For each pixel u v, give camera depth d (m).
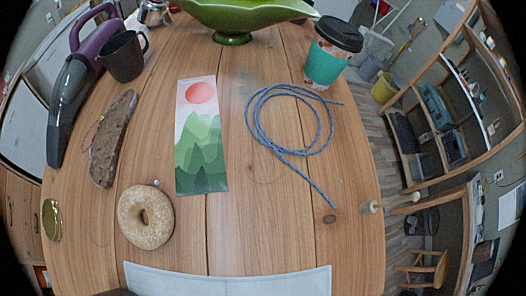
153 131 0.228
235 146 0.239
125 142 0.213
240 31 0.293
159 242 0.152
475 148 0.533
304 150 0.249
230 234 0.190
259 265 0.177
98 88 0.242
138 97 0.248
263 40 0.362
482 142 0.451
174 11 0.387
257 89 0.289
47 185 0.131
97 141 0.187
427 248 0.857
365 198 0.235
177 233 0.178
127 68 0.227
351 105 0.315
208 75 0.288
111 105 0.217
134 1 1.774
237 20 0.260
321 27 0.205
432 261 0.728
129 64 0.225
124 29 0.271
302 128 0.270
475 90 0.470
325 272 0.180
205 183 0.211
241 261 0.177
